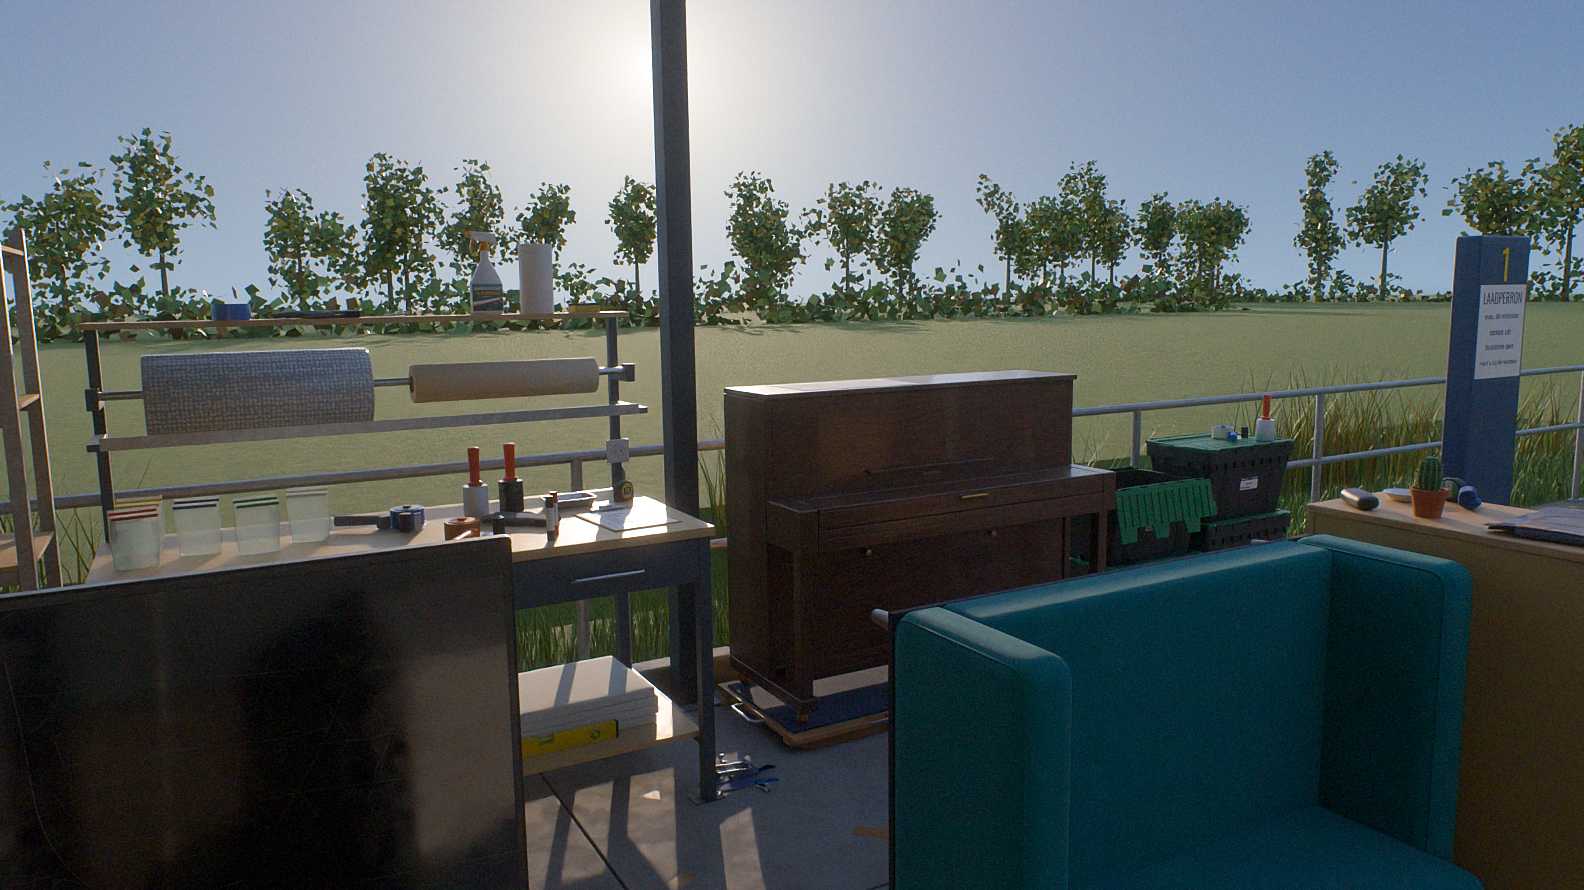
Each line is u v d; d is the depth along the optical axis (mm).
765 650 3877
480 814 917
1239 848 2626
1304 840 2663
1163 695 2514
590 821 3224
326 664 842
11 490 2665
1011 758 1955
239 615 808
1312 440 11026
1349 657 2756
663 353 3969
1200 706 2583
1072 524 4863
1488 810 2695
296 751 839
